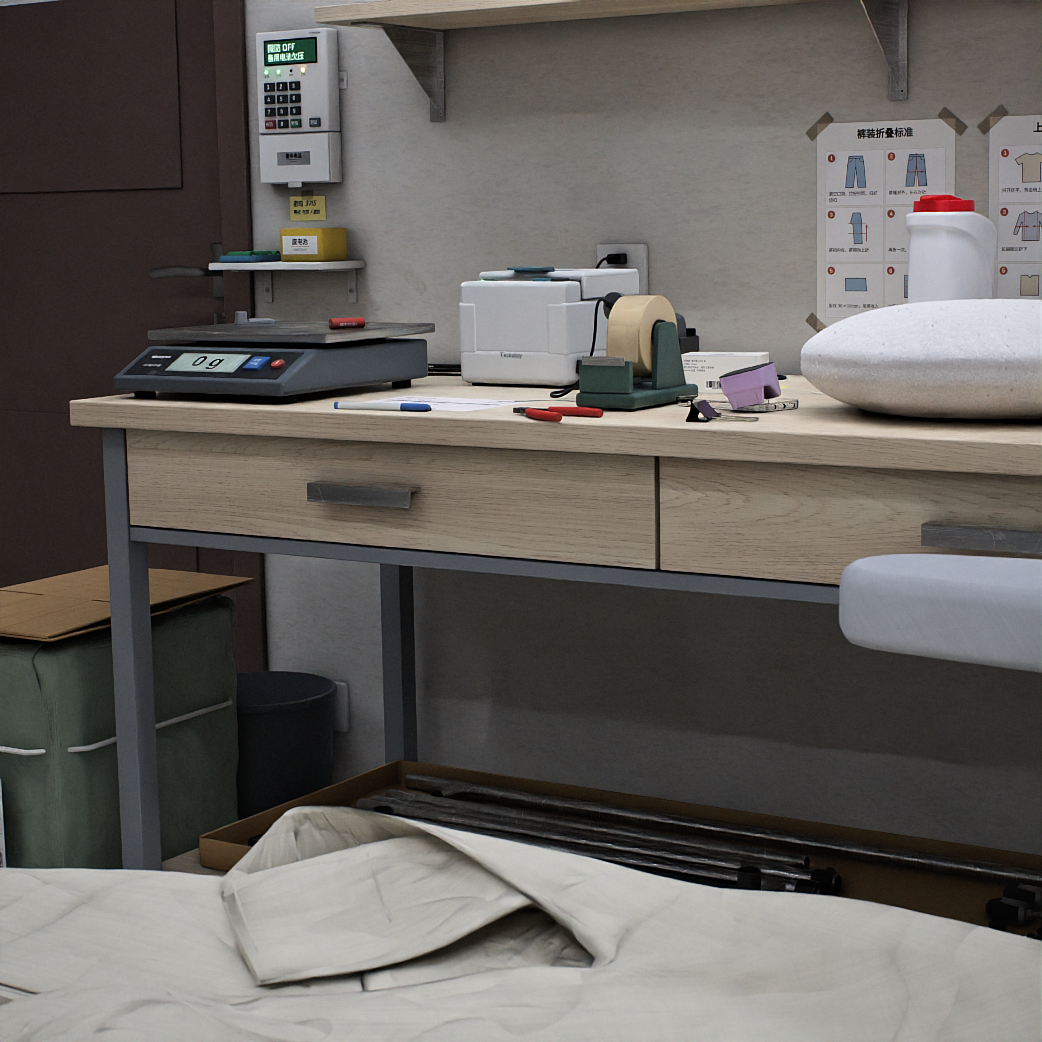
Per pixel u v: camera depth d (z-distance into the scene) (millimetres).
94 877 865
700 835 3120
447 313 3433
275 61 3510
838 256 3051
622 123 3213
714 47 3114
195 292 3807
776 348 3124
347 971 767
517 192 3331
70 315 3981
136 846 2969
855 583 770
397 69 3422
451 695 3531
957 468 2207
